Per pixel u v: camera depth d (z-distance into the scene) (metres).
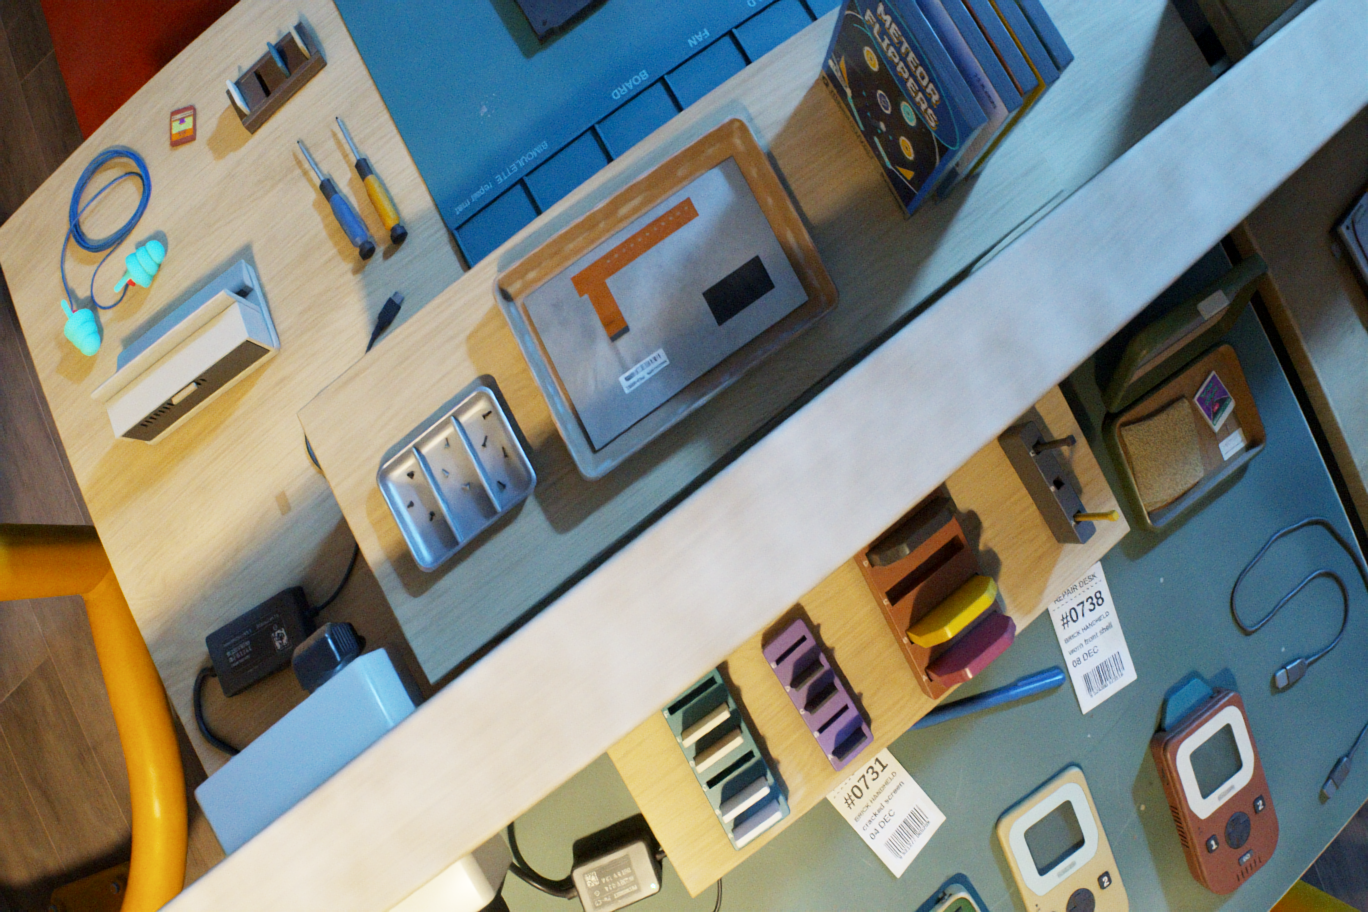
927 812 0.666
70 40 1.428
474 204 0.688
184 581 0.665
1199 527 0.688
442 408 0.502
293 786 0.461
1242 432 0.690
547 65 0.697
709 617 0.372
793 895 0.660
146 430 0.636
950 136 0.412
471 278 0.506
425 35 0.695
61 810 1.359
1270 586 0.688
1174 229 0.390
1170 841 0.673
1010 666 0.676
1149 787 0.675
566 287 0.503
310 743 0.463
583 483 0.502
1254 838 0.646
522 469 0.498
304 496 0.673
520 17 0.698
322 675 0.483
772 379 0.509
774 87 0.519
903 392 0.380
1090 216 0.388
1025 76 0.393
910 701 0.557
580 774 0.660
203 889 0.356
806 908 0.660
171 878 0.999
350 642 0.510
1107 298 0.386
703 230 0.508
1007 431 0.561
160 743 1.007
